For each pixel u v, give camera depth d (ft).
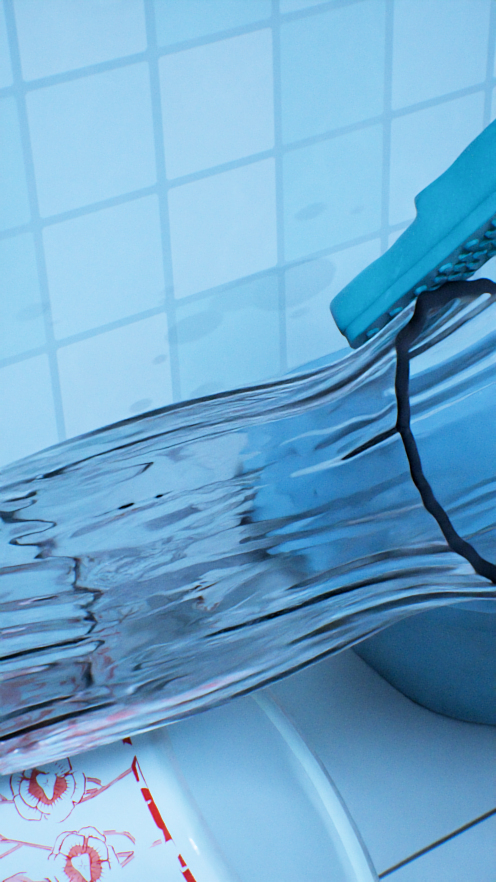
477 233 1.031
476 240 1.041
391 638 2.753
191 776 1.771
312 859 1.949
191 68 2.738
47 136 2.644
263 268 3.033
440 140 3.133
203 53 2.738
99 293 2.848
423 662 2.720
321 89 2.913
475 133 3.176
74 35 2.588
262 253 3.014
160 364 3.001
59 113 2.637
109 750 1.718
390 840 2.600
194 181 2.850
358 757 2.748
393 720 2.816
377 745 2.769
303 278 3.101
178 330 2.987
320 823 2.050
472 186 1.017
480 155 1.009
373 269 1.098
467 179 1.020
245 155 2.886
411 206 3.172
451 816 2.636
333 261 3.124
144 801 1.678
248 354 3.113
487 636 2.585
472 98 3.129
